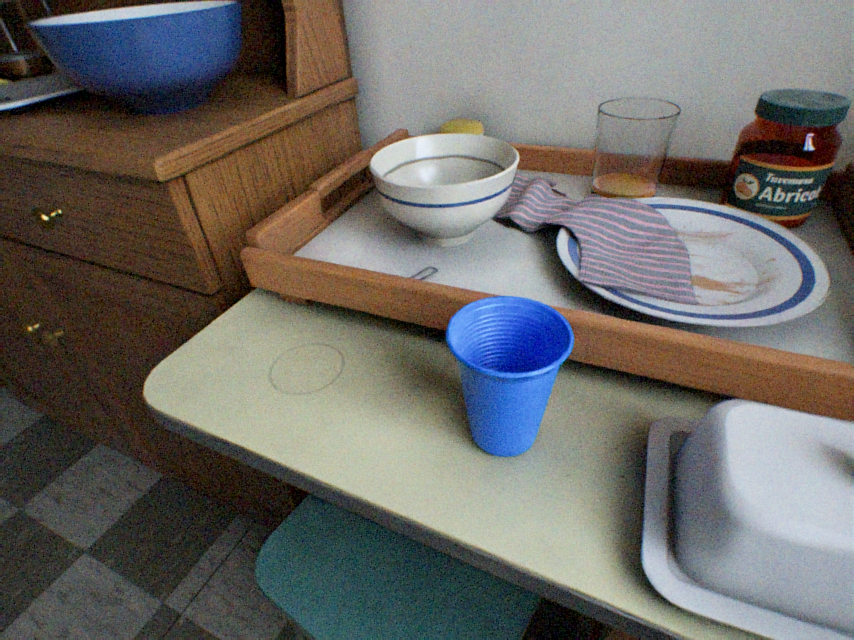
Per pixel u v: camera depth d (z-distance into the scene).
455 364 0.379
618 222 0.447
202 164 0.514
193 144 0.501
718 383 0.306
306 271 0.403
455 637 0.492
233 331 0.430
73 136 0.551
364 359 0.390
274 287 0.432
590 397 0.344
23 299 0.863
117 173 0.503
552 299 0.388
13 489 1.209
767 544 0.207
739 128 0.562
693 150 0.596
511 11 0.596
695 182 0.534
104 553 1.063
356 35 0.700
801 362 0.279
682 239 0.438
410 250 0.463
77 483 1.213
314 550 0.573
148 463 1.103
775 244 0.401
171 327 0.686
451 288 0.359
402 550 0.567
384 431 0.332
